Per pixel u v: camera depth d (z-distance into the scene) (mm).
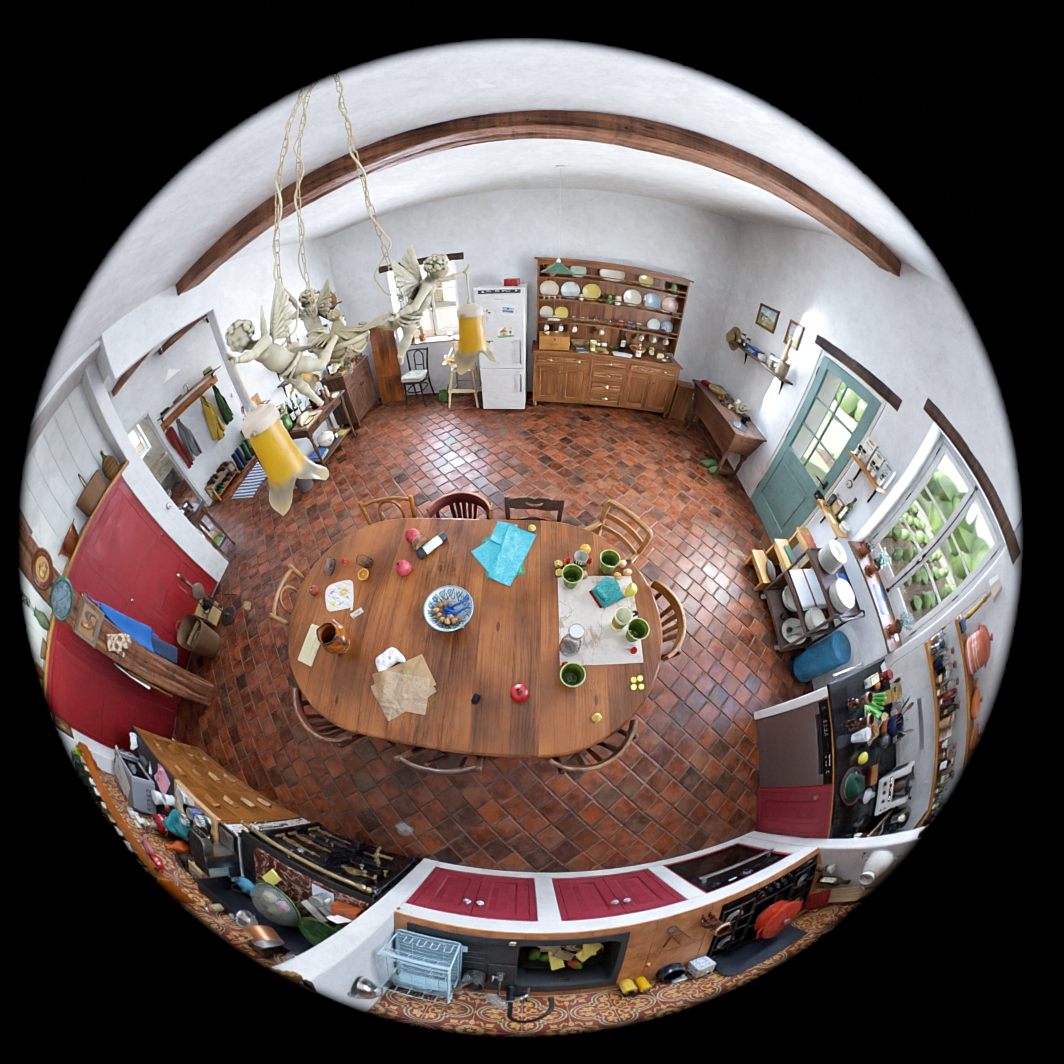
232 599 2372
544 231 2607
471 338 654
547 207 2307
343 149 418
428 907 639
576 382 3986
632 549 2072
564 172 1445
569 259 2740
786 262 1493
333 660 1406
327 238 2357
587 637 1515
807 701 1218
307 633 1489
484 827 1412
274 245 231
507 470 3445
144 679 940
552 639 1514
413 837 1319
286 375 397
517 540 1888
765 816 1103
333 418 3997
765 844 817
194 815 428
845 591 1418
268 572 2603
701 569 2624
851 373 1296
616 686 1351
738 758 1552
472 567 1781
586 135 557
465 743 1195
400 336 3945
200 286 998
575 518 3011
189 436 2578
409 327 541
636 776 1606
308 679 1323
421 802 1501
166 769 574
